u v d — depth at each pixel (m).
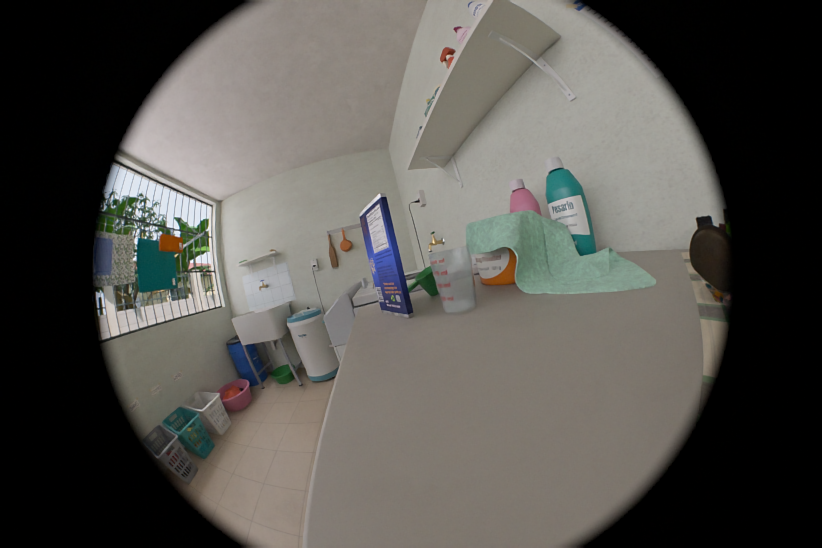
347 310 0.433
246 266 1.664
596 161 0.215
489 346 0.119
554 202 0.277
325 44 0.406
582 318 0.101
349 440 0.057
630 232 0.191
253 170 1.382
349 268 1.969
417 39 0.498
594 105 0.136
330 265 1.920
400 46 0.578
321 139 1.460
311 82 0.705
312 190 1.838
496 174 0.573
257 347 1.697
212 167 0.894
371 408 0.081
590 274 0.167
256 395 1.169
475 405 0.069
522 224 0.231
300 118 1.042
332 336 0.425
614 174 0.185
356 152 1.930
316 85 0.756
